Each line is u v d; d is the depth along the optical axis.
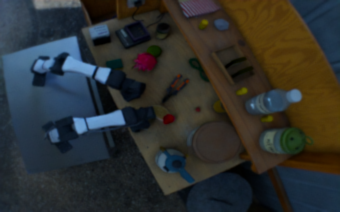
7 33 2.059
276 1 0.650
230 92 0.877
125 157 2.045
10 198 1.822
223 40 0.909
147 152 1.234
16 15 2.099
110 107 2.097
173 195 2.045
